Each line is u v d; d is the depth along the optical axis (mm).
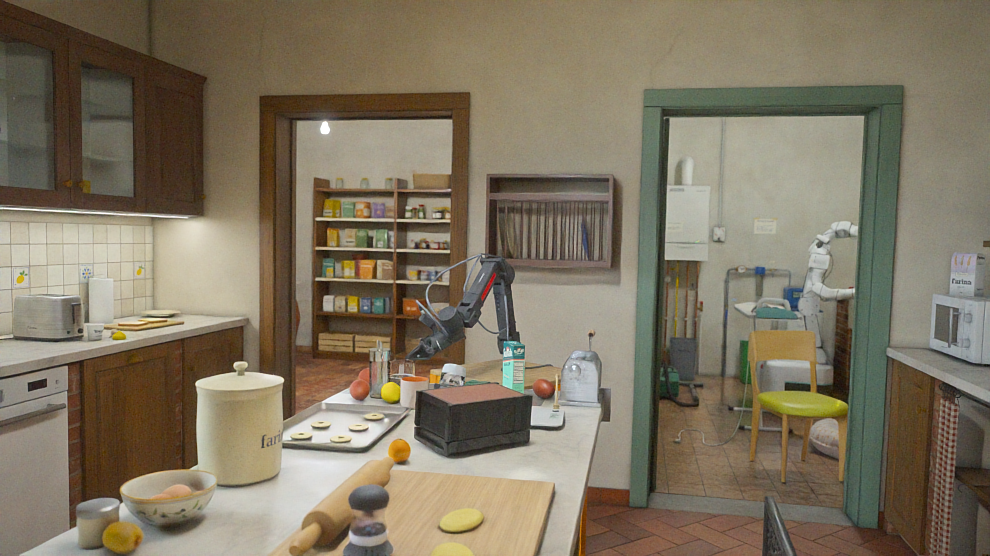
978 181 3427
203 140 4172
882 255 3511
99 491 3083
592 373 2121
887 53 3468
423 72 3903
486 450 1672
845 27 3496
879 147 3499
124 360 3197
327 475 1475
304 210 8407
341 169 8291
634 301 3764
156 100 3755
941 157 3451
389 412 2001
